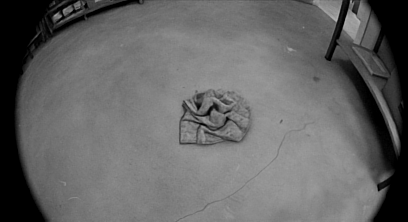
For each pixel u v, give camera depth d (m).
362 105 0.725
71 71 0.966
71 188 0.513
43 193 0.468
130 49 1.028
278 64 0.894
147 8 1.495
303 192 0.512
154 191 0.538
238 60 0.909
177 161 0.602
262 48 0.981
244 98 0.757
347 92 0.780
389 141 0.571
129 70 0.898
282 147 0.619
